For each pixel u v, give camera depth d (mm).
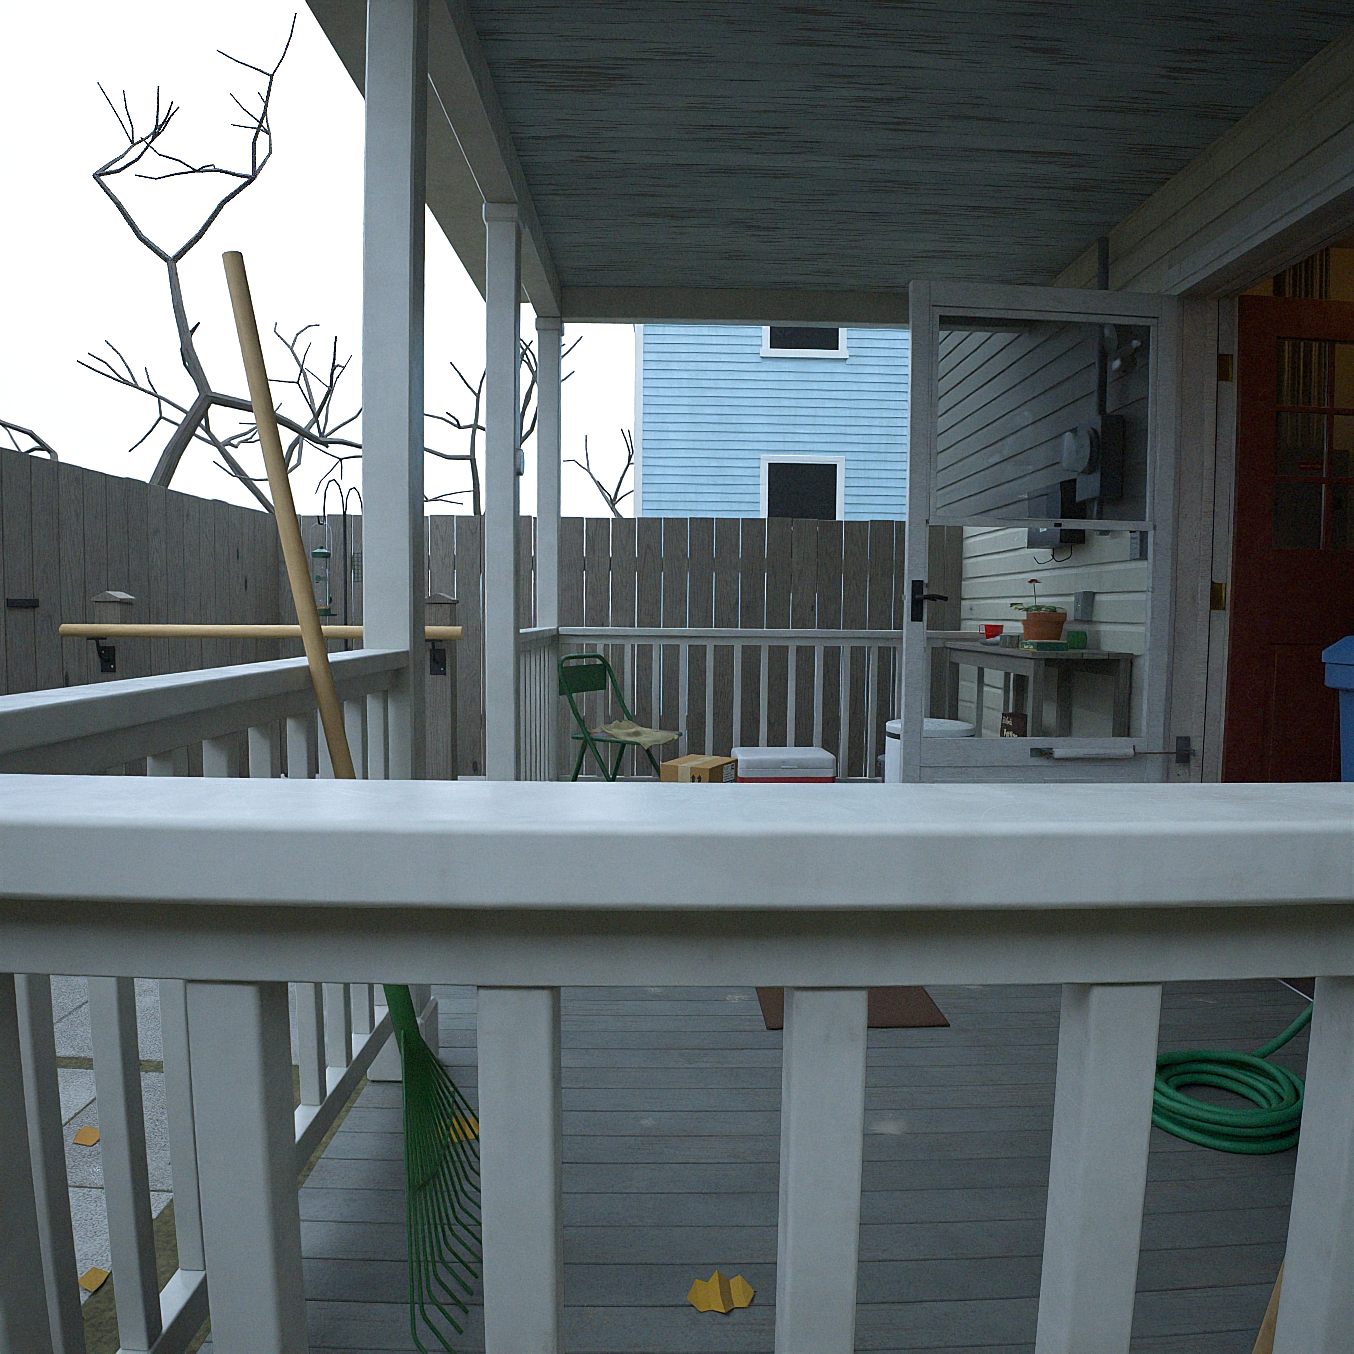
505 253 2931
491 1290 382
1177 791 408
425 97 1803
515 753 3050
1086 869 345
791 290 4114
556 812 358
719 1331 1202
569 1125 1711
